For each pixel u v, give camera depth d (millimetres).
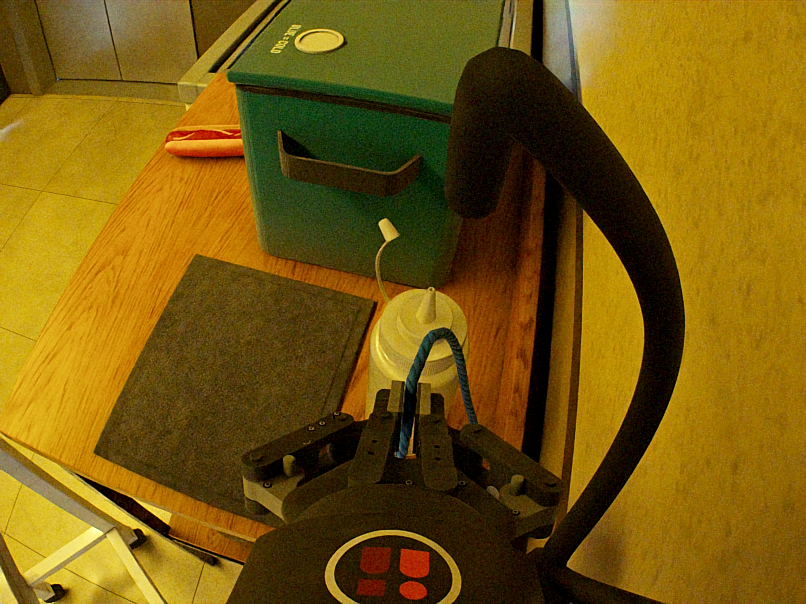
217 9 1783
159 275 570
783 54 154
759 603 114
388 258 553
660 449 222
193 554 1034
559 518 341
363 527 97
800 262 141
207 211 627
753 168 180
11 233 1727
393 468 210
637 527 220
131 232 602
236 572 1190
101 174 1916
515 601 85
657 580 183
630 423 92
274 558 93
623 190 51
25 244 1701
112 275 566
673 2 285
